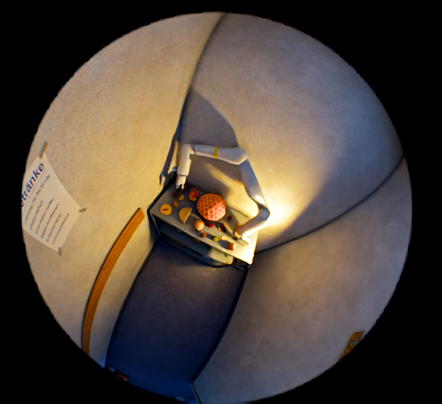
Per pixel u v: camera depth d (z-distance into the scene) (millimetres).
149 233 1103
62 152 92
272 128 487
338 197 555
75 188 192
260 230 1225
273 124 468
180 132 690
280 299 803
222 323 1177
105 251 462
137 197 634
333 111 242
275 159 615
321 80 153
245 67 272
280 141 522
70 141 104
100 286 404
